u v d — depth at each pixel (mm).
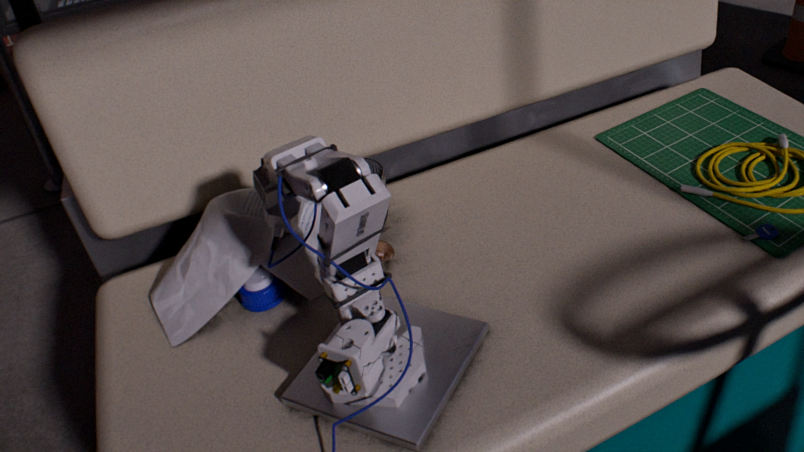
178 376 690
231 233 774
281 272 770
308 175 571
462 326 733
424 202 945
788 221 875
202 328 750
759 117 1097
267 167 645
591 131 1087
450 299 785
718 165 989
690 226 880
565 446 665
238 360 710
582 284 799
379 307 662
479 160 1030
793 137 1043
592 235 873
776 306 774
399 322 680
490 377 688
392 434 619
